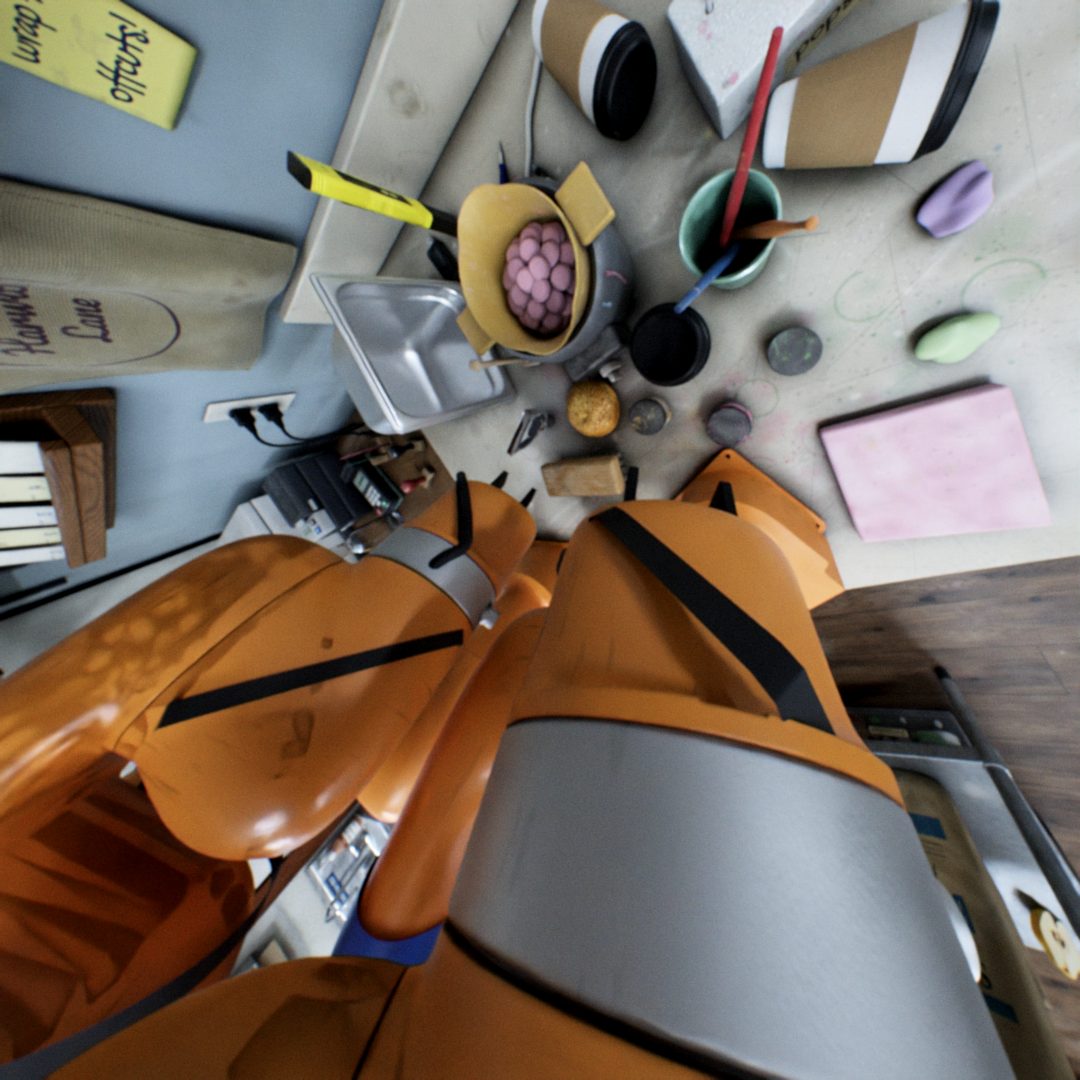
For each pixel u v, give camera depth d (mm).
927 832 889
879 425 272
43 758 103
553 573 452
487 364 339
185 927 115
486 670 169
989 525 262
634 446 397
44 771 105
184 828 107
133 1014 99
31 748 102
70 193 283
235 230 367
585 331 289
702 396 344
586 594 77
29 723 102
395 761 280
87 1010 99
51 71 233
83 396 440
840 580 273
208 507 961
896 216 246
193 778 107
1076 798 1091
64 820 117
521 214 296
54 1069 91
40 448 402
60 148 264
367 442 813
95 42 232
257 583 133
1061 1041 1363
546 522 502
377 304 378
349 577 156
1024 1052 657
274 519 929
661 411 331
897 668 1202
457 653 170
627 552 82
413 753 285
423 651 145
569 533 488
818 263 272
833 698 66
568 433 434
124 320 362
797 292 284
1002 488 252
